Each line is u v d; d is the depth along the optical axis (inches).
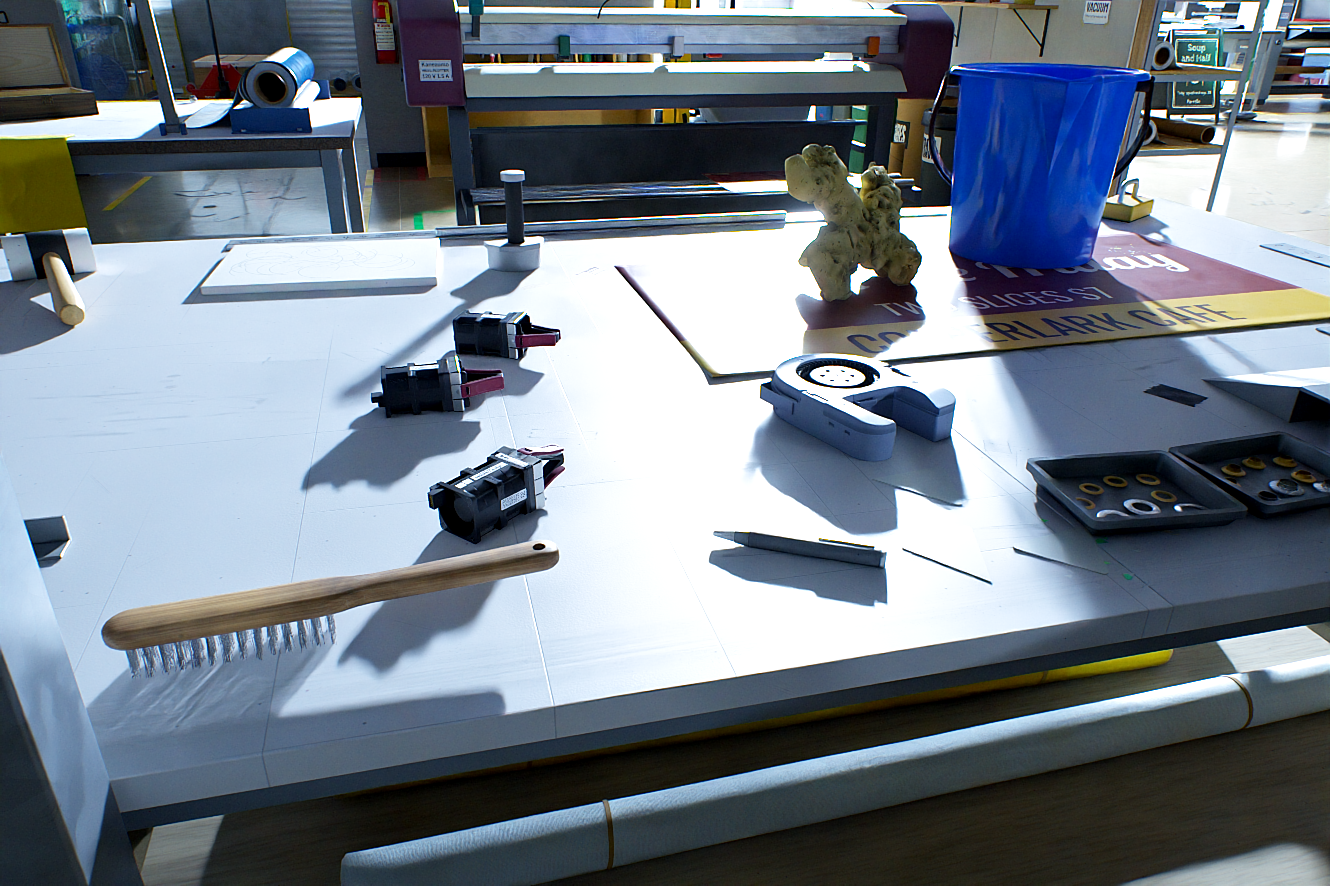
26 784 15.97
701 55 279.48
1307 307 48.96
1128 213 66.29
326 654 22.85
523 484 28.29
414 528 28.16
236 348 41.63
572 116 279.41
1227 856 46.59
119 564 26.22
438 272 52.58
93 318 45.01
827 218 51.56
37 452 32.31
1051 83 49.99
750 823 45.75
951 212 57.91
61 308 43.35
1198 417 36.27
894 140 237.57
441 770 22.82
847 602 25.06
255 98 101.88
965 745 49.21
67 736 17.04
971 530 28.41
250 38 433.16
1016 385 38.96
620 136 124.75
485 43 109.48
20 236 49.60
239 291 48.74
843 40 119.66
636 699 21.80
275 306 47.03
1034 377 39.79
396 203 228.97
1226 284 52.74
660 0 326.78
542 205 128.15
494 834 43.61
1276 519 29.32
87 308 46.36
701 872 45.34
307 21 441.13
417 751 20.86
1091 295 50.49
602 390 37.89
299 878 44.73
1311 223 222.57
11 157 92.86
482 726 21.01
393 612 24.40
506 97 111.81
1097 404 37.28
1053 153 51.61
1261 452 33.22
